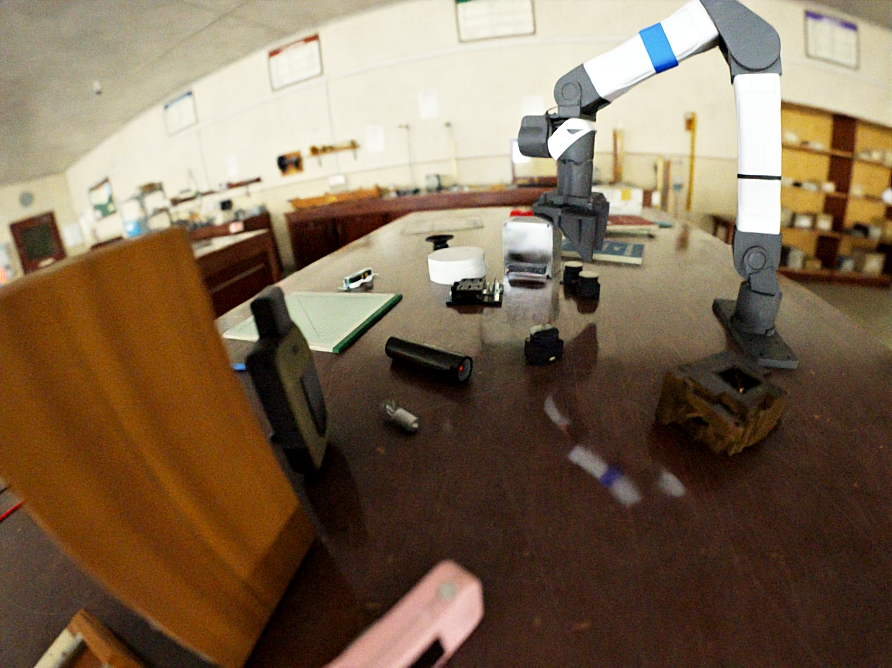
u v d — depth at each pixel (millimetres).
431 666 133
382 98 3367
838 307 2115
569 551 198
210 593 125
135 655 122
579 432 298
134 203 4901
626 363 386
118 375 99
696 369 273
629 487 235
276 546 178
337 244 3410
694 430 247
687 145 2835
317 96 3490
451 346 467
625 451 269
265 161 4001
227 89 3642
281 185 4104
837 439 213
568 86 421
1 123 1955
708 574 159
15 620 106
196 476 131
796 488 190
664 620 143
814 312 430
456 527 227
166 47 2450
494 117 3219
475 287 598
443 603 132
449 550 210
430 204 3015
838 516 154
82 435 83
